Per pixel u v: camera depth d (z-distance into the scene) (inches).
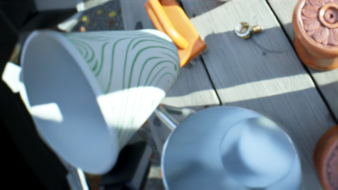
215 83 15.37
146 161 3.81
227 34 16.71
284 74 14.57
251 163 12.46
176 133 8.51
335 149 8.71
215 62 16.02
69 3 3.72
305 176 11.38
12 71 36.97
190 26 15.80
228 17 17.27
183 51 15.08
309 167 11.60
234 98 14.64
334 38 10.91
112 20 62.08
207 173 10.64
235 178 12.19
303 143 12.38
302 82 14.07
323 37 11.07
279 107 13.74
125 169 3.30
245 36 15.67
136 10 19.79
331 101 13.08
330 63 13.17
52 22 3.59
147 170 3.85
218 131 12.44
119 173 3.19
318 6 11.80
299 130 12.81
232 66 15.62
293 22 11.97
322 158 8.69
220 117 10.88
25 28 2.79
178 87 15.83
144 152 3.95
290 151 12.28
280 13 16.43
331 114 13.58
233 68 15.54
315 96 13.48
